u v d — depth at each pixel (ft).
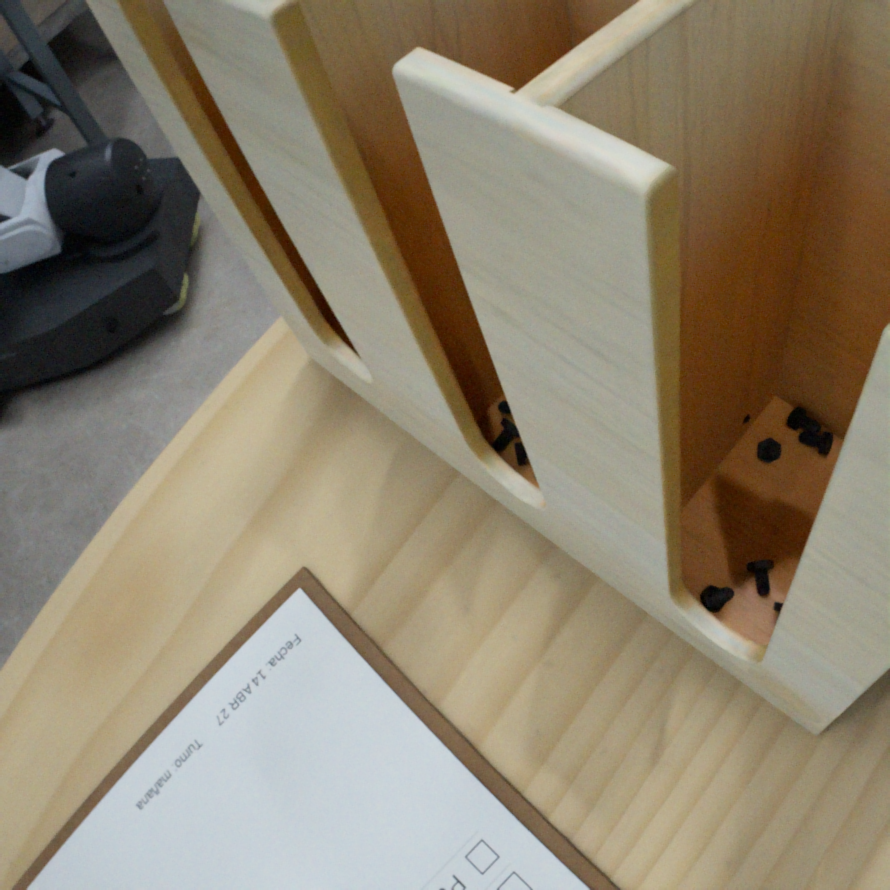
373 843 1.046
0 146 5.620
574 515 0.996
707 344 0.860
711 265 0.742
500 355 0.716
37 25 4.966
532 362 0.680
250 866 1.030
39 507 4.338
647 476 0.722
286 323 1.353
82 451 4.466
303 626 1.150
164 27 0.727
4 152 5.580
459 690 1.133
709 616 1.055
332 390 1.303
